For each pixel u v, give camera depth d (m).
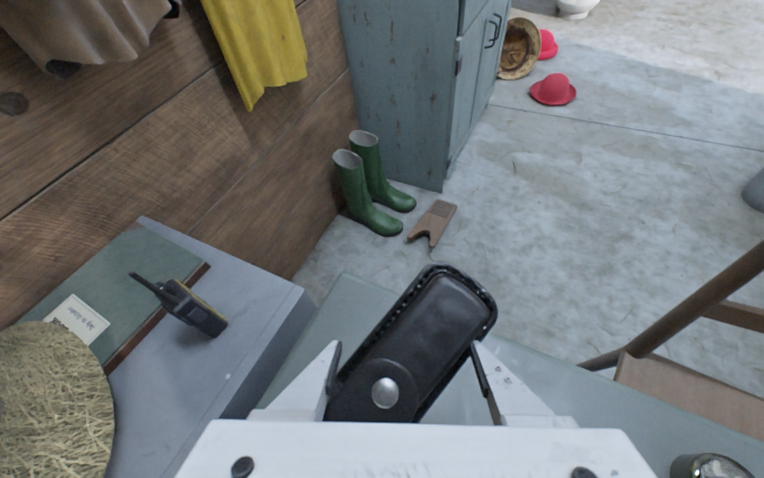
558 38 2.355
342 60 1.242
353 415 0.145
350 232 1.534
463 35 1.039
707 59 2.014
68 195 0.615
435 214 1.492
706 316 0.549
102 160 0.646
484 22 1.237
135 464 0.432
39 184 0.572
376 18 1.087
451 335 0.156
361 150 1.352
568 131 1.773
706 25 2.238
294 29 0.846
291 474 0.087
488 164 1.694
